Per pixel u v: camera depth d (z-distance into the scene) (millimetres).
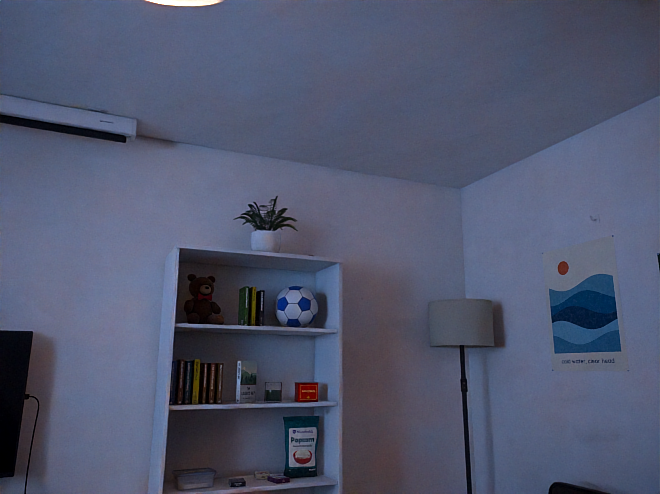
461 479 3173
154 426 2505
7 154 2551
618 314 2467
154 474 2365
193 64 2160
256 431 2722
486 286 3274
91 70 2213
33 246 2518
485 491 3130
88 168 2680
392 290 3235
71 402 2458
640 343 2364
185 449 2575
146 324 2646
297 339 2901
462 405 3274
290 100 2436
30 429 2378
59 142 2651
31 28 1953
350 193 3249
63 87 2347
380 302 3187
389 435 3045
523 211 3056
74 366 2490
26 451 2358
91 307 2564
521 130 2731
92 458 2449
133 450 2519
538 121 2634
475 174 3332
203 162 2920
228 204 2930
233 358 2746
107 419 2501
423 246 3386
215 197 2909
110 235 2660
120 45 2042
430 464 3112
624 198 2497
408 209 3395
